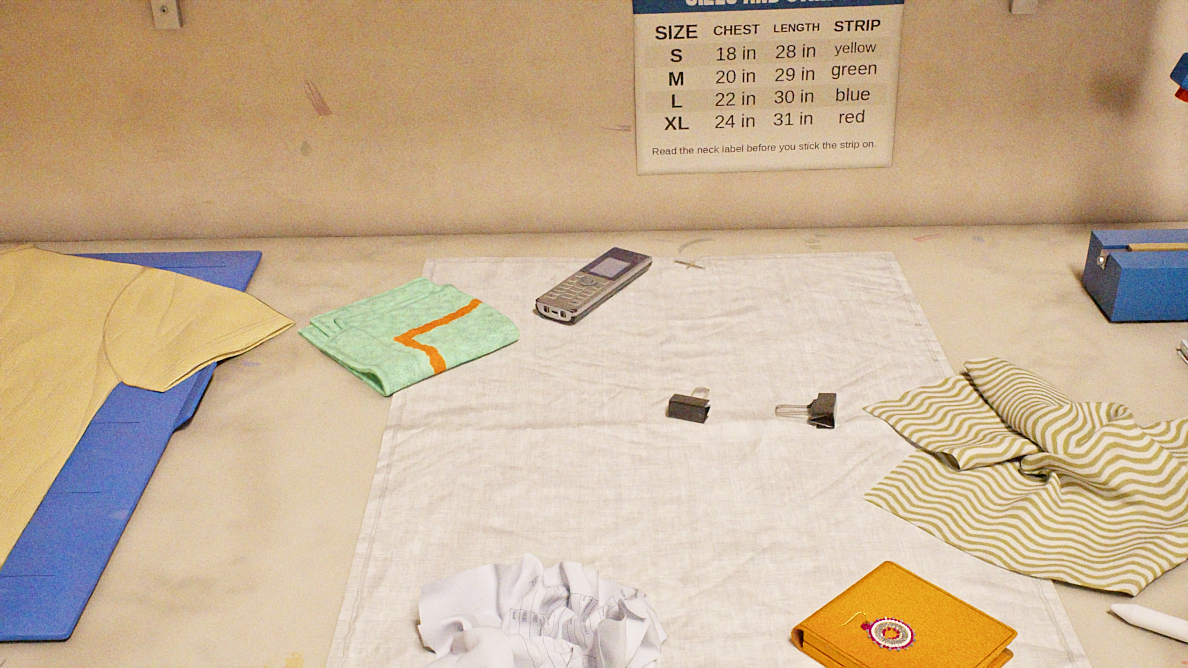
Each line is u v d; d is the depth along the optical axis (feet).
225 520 3.250
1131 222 4.756
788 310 4.169
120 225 4.728
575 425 3.580
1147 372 3.806
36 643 2.869
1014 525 3.156
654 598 2.963
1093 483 3.230
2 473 3.366
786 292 4.280
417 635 2.867
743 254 4.546
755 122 4.546
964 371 3.827
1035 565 3.031
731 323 4.101
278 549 3.145
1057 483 3.238
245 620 2.924
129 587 3.030
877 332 4.032
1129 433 3.214
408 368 3.773
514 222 4.735
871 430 3.541
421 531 3.193
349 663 2.794
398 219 4.726
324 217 4.719
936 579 3.005
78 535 3.153
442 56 4.427
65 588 2.980
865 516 3.214
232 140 4.570
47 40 4.388
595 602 2.857
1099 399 3.681
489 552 3.116
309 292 4.342
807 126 4.555
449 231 4.751
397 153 4.599
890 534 3.151
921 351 3.924
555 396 3.734
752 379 3.800
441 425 3.605
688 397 3.612
